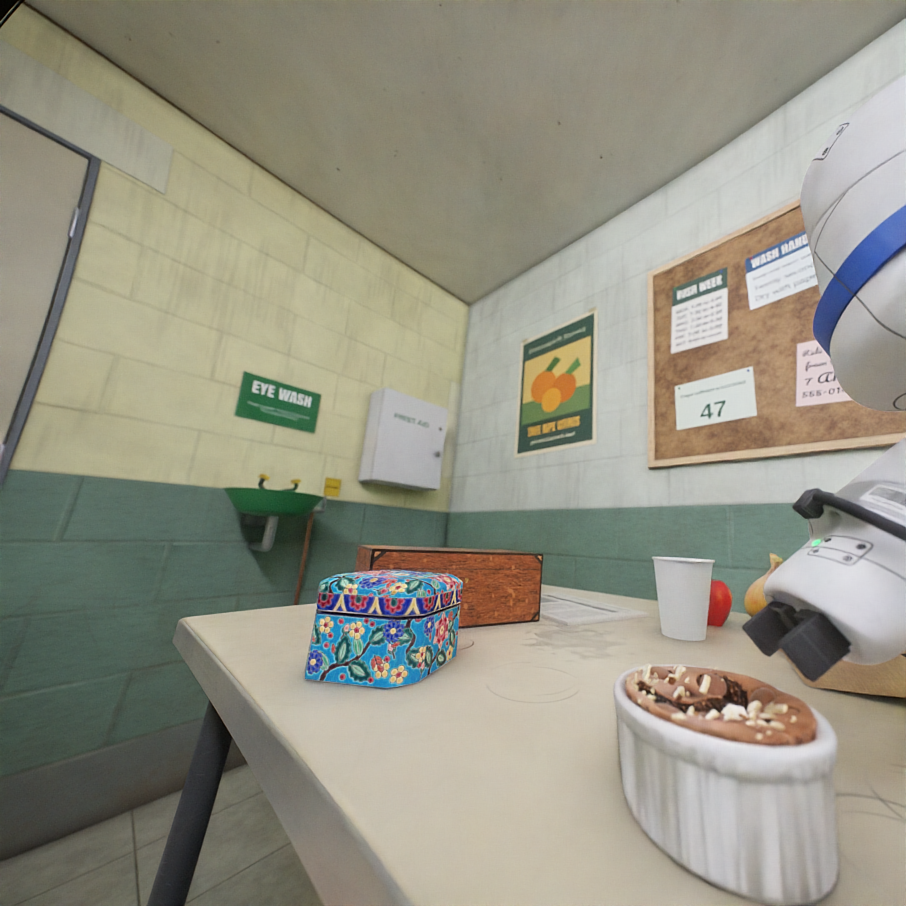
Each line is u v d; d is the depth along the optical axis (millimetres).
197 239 1417
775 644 208
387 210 1731
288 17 1165
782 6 1086
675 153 1425
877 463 212
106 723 1189
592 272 1732
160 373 1309
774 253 1196
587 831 162
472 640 449
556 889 137
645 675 207
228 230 1486
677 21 1108
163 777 1267
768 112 1303
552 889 137
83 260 1225
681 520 1258
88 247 1236
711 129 1349
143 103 1370
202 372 1385
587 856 150
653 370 1406
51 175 1209
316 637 315
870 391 229
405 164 1521
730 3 1079
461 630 495
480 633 484
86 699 1165
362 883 150
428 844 153
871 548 176
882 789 210
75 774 1152
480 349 2229
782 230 1195
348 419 1759
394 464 1765
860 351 220
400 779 190
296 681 307
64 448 1161
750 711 184
